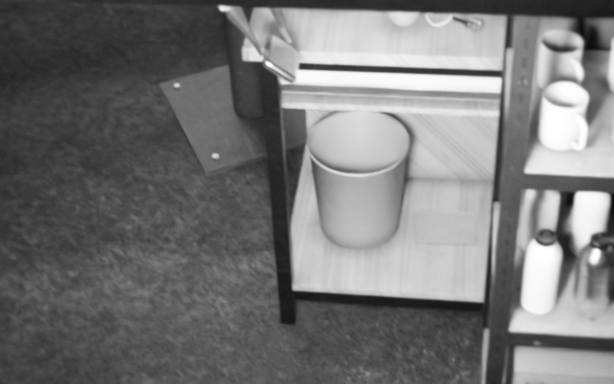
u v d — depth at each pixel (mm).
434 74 2626
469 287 3083
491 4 573
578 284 2465
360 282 3115
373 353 3144
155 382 3096
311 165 3115
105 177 3705
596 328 2481
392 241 3220
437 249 3190
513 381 2641
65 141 3854
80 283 3380
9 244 3507
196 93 3969
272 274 3363
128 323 3259
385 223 3159
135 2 598
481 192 3347
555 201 2546
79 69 4133
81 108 3968
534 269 2436
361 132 3231
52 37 4287
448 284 3095
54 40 4278
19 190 3680
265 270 3380
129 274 3393
